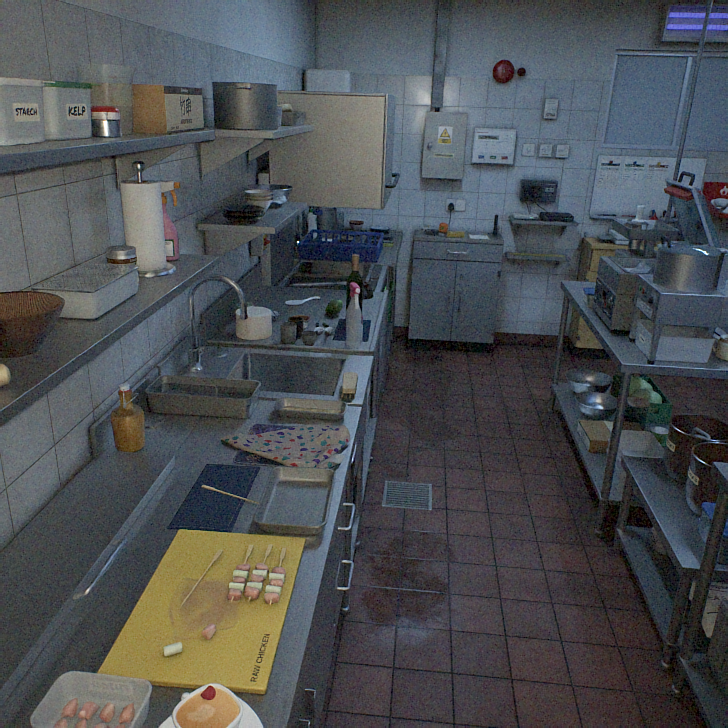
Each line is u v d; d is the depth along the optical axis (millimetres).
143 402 2129
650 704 2221
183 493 1693
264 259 3571
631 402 3610
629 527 2944
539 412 4309
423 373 4870
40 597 1287
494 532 3079
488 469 3611
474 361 5133
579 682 2294
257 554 1454
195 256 2034
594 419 3756
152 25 2079
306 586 1384
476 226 5220
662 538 2354
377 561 2856
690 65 4758
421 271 5073
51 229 1586
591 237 5171
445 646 2423
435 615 2567
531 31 4718
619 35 4679
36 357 1221
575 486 3478
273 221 2664
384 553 2909
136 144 1424
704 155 4898
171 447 1913
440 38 4717
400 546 2958
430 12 4733
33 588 1309
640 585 2602
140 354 2135
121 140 1367
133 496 1617
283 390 2686
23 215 1474
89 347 1277
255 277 3455
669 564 2714
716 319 2665
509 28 4724
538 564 2874
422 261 5046
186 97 1764
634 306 3052
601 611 2620
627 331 3156
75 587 1315
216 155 2565
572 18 4668
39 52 1499
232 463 1840
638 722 2155
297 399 2181
